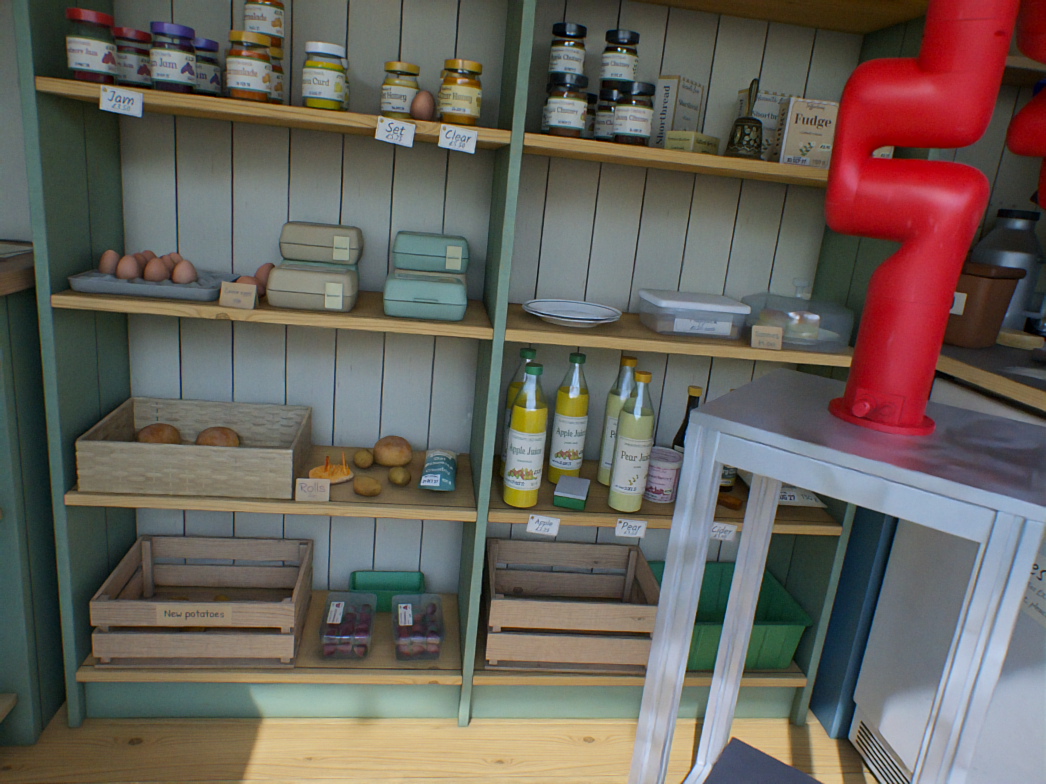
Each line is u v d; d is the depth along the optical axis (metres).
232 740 1.457
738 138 1.323
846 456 0.784
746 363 1.746
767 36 1.548
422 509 1.410
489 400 1.367
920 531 1.411
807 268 1.700
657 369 1.723
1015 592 0.711
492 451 1.395
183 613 1.415
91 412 1.407
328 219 1.542
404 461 1.587
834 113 1.350
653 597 1.623
